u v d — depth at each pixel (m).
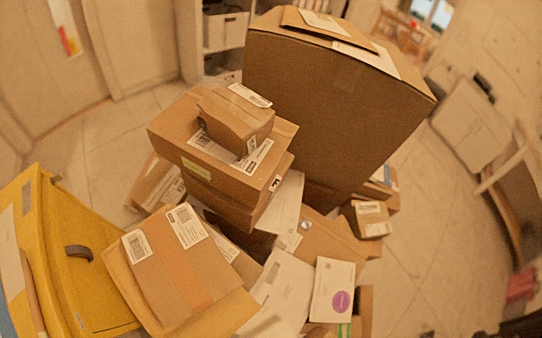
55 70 0.795
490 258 0.742
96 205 0.807
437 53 1.329
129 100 1.255
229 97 0.368
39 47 0.595
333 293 0.511
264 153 0.384
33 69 0.652
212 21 0.898
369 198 0.841
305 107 0.471
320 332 0.405
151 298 0.308
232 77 1.398
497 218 0.990
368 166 0.556
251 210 0.423
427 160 1.259
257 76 0.443
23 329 0.093
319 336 0.388
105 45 0.888
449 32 1.056
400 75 0.331
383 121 0.416
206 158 0.367
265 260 0.781
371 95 0.378
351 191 0.685
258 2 1.268
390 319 0.621
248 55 0.404
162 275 0.339
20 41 0.449
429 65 1.496
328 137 0.524
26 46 0.509
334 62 0.354
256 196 0.362
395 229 0.900
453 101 1.188
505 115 0.821
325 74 0.383
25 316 0.112
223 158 0.369
